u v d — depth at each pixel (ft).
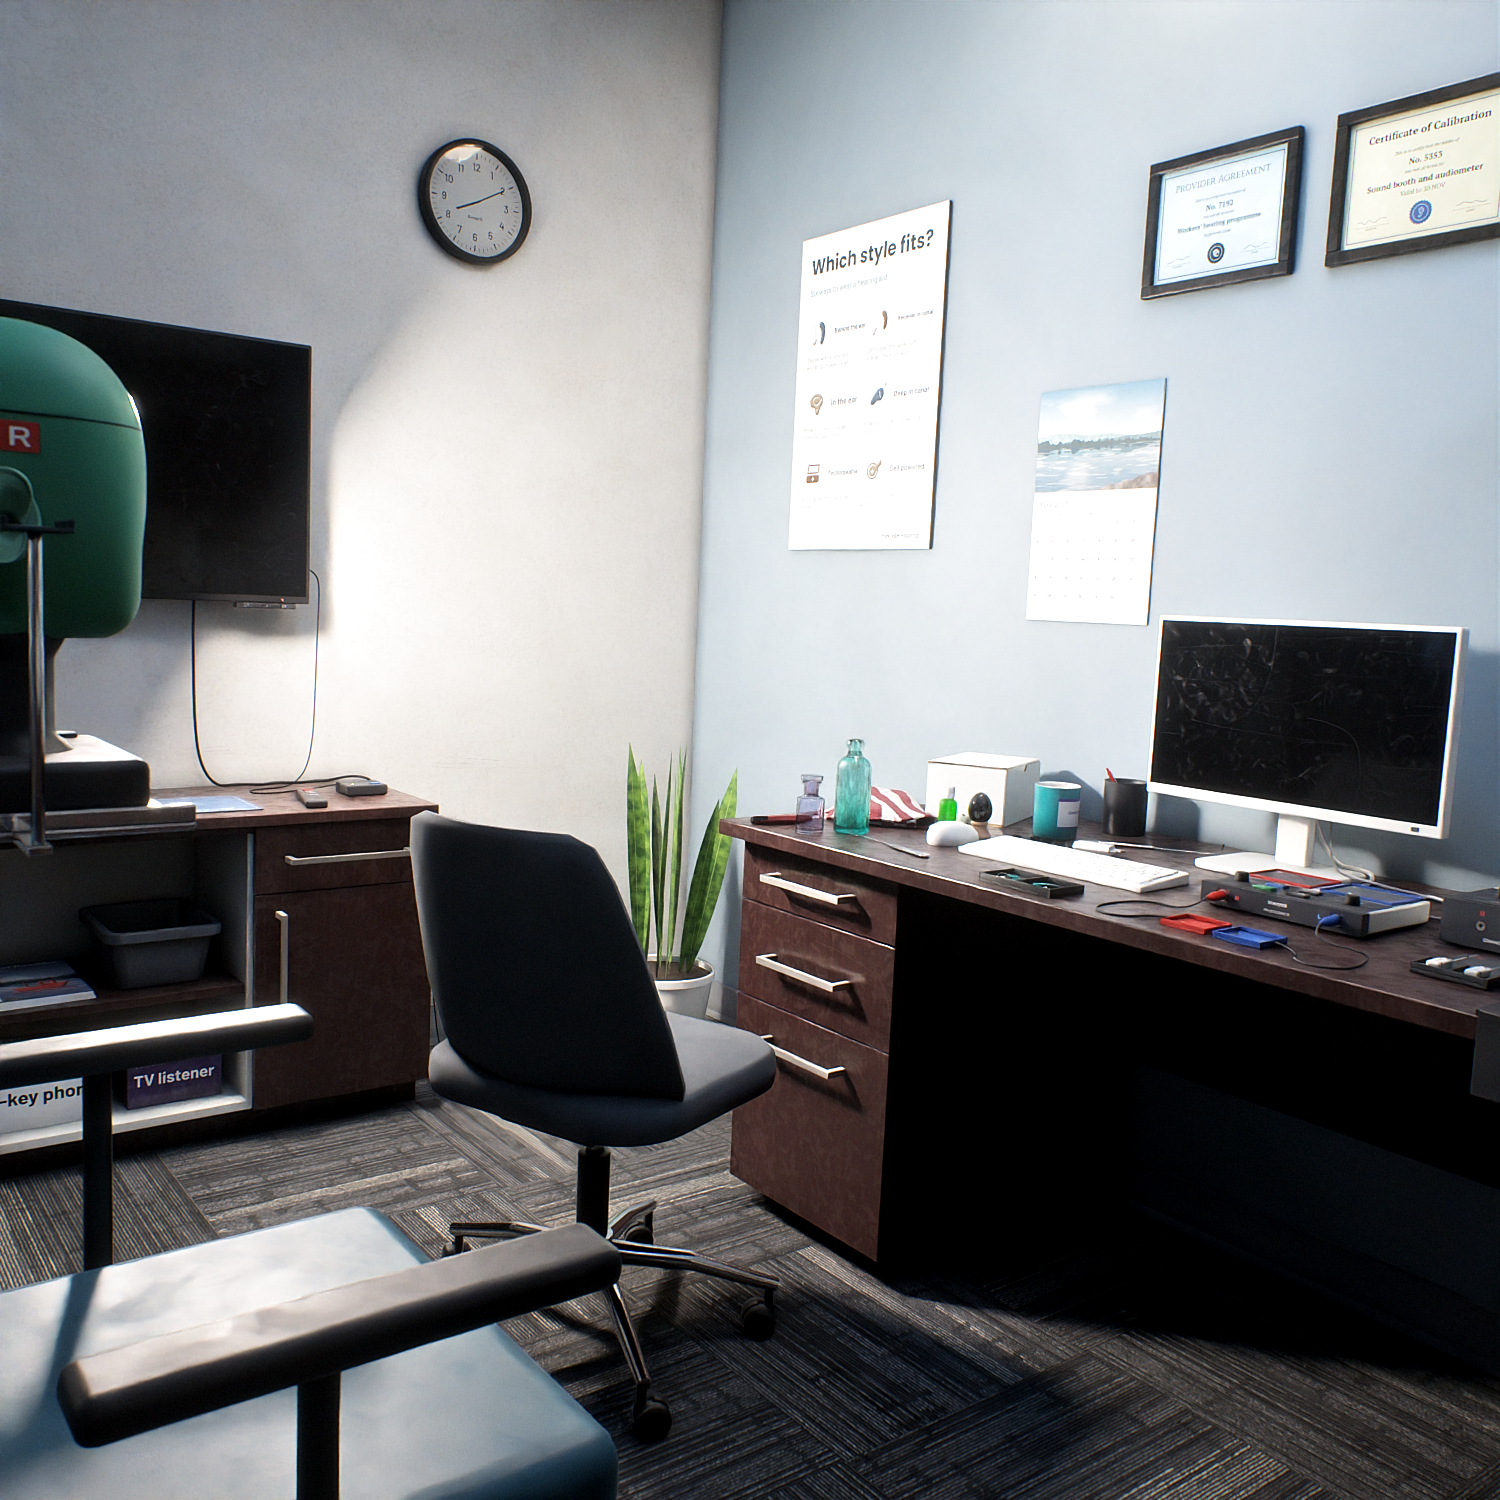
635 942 5.874
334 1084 9.382
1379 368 7.294
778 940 8.099
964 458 9.709
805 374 11.012
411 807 9.455
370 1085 9.544
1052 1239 8.241
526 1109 6.241
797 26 11.018
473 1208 8.301
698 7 11.658
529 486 11.217
